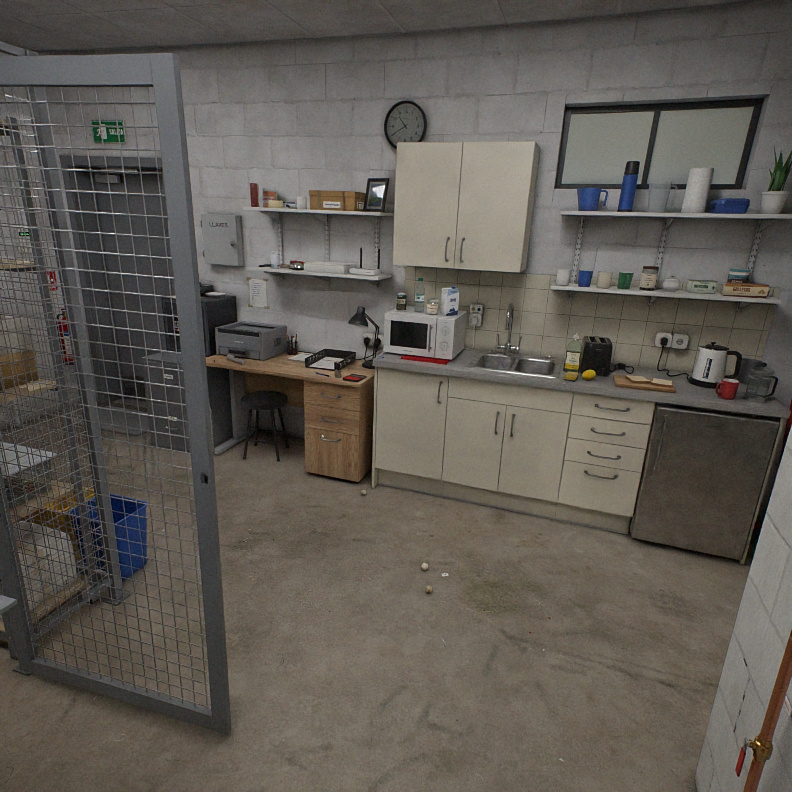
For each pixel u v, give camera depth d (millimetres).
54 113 4240
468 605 2537
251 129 3753
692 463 2853
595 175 3246
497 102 3206
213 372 3998
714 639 2410
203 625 2356
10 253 4195
